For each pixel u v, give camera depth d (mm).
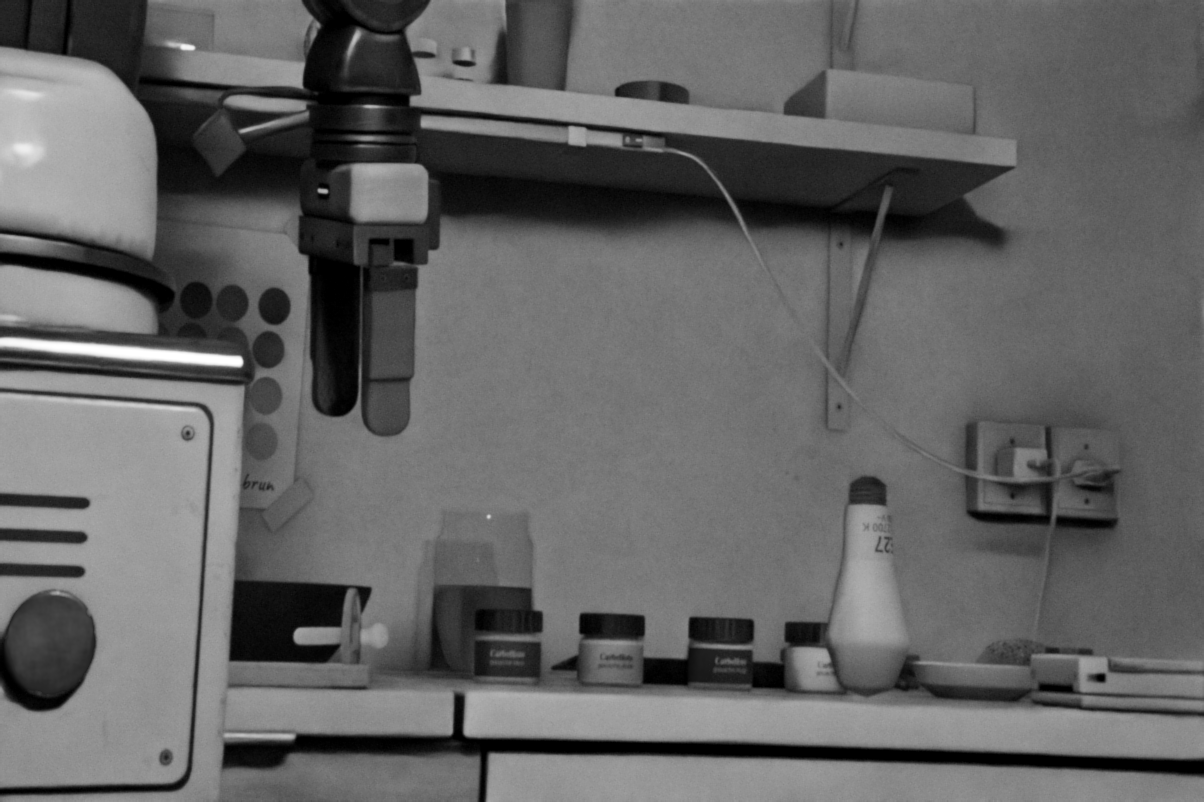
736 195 1961
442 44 1925
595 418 1916
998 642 1689
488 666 1371
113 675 792
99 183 859
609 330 1931
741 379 1959
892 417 1994
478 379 1892
